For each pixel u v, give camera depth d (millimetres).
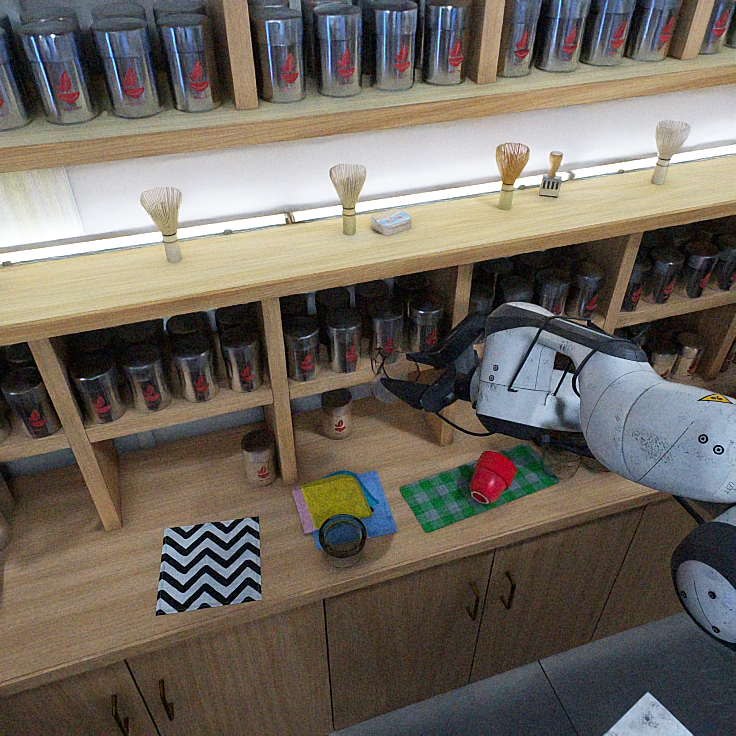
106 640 1143
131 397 1206
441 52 950
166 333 1321
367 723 1723
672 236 1453
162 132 838
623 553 1558
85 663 1123
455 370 1079
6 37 800
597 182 1294
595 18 1015
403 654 1518
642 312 1420
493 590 1468
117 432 1169
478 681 1805
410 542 1293
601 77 1010
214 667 1293
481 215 1191
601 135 1292
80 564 1255
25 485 1399
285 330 1189
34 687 1118
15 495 1379
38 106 902
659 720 1091
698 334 1646
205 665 1278
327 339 1230
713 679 1818
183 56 845
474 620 1449
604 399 696
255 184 1128
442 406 1035
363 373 1270
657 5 1016
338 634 1369
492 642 1630
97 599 1201
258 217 1167
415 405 1064
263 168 1116
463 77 985
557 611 1640
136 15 874
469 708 1752
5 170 806
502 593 1490
